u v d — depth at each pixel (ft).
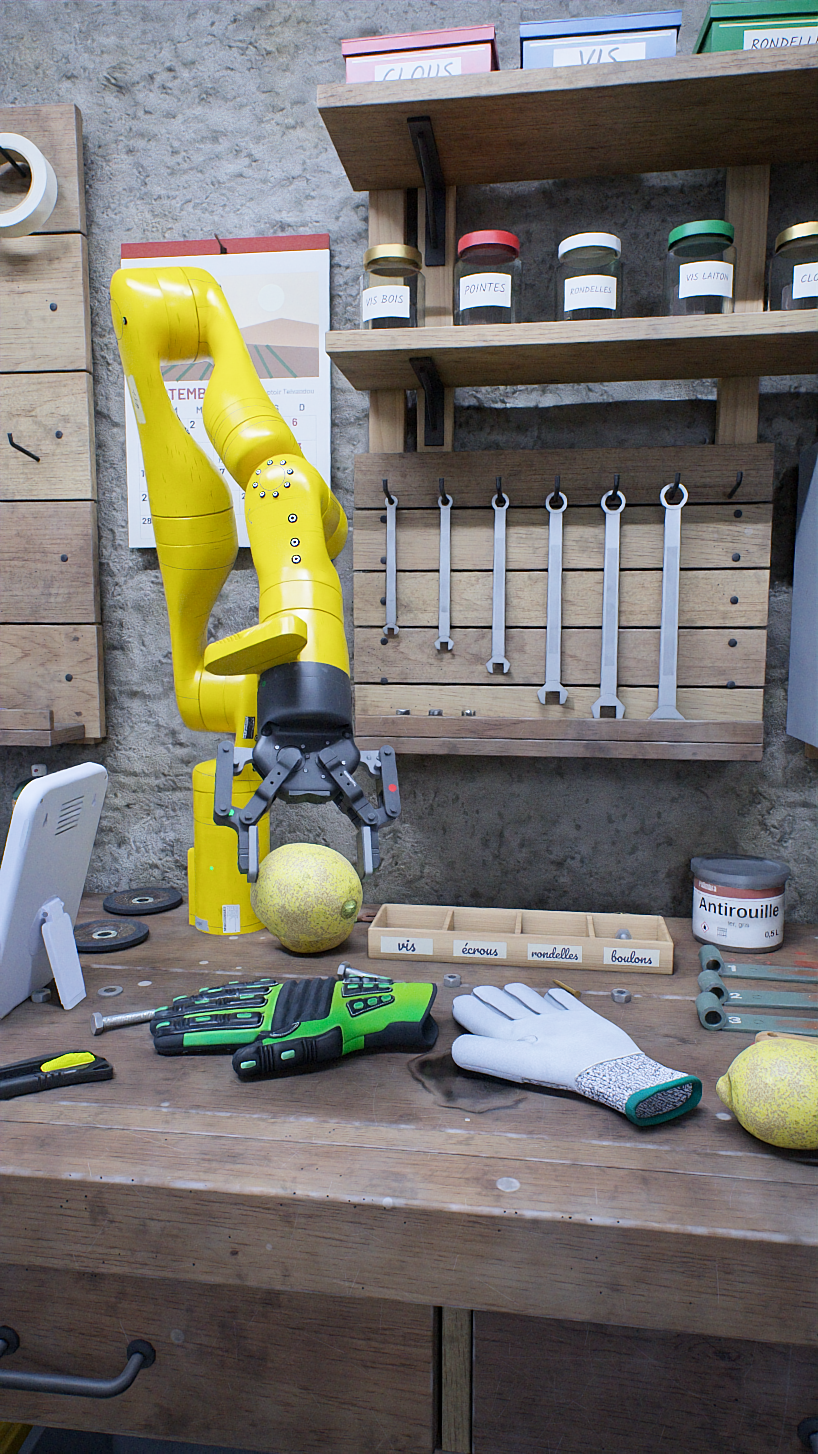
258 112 3.925
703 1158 2.195
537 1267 1.996
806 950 3.588
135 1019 2.896
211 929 3.746
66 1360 2.219
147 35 3.960
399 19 3.806
